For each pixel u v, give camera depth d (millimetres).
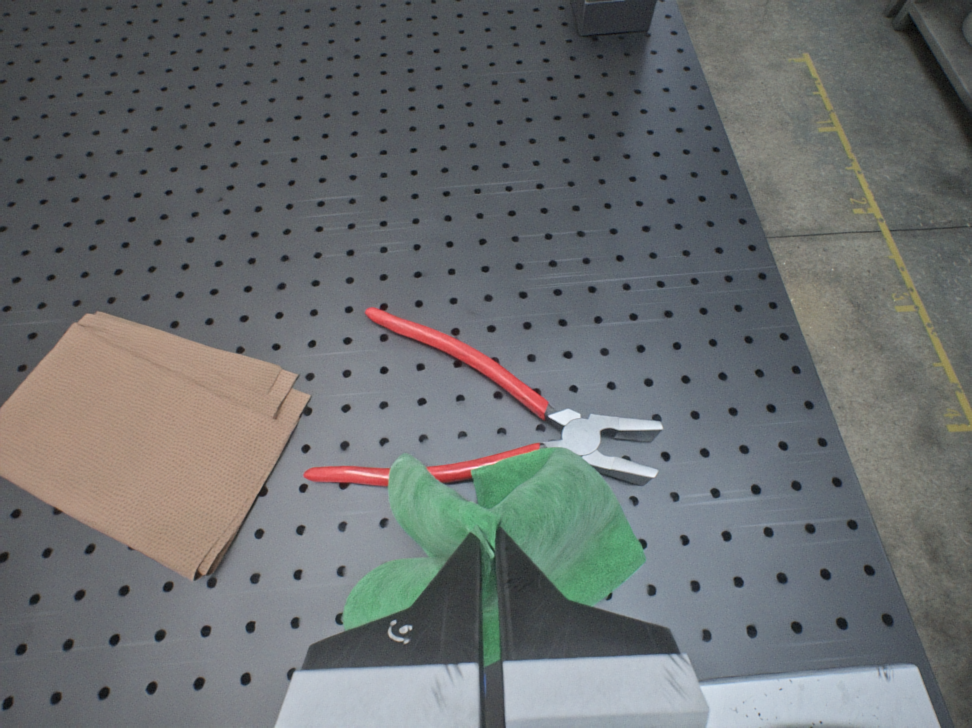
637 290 367
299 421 333
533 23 492
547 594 124
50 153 435
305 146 432
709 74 1591
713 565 292
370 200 406
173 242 394
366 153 427
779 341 349
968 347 1196
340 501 311
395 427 330
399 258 383
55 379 337
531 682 97
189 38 493
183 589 293
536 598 123
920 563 1009
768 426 325
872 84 1556
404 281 375
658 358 345
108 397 333
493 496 300
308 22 499
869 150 1449
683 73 459
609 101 446
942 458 1092
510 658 105
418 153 426
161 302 372
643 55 470
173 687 273
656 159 418
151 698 272
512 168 417
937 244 1315
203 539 293
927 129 1477
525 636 109
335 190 411
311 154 428
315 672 101
